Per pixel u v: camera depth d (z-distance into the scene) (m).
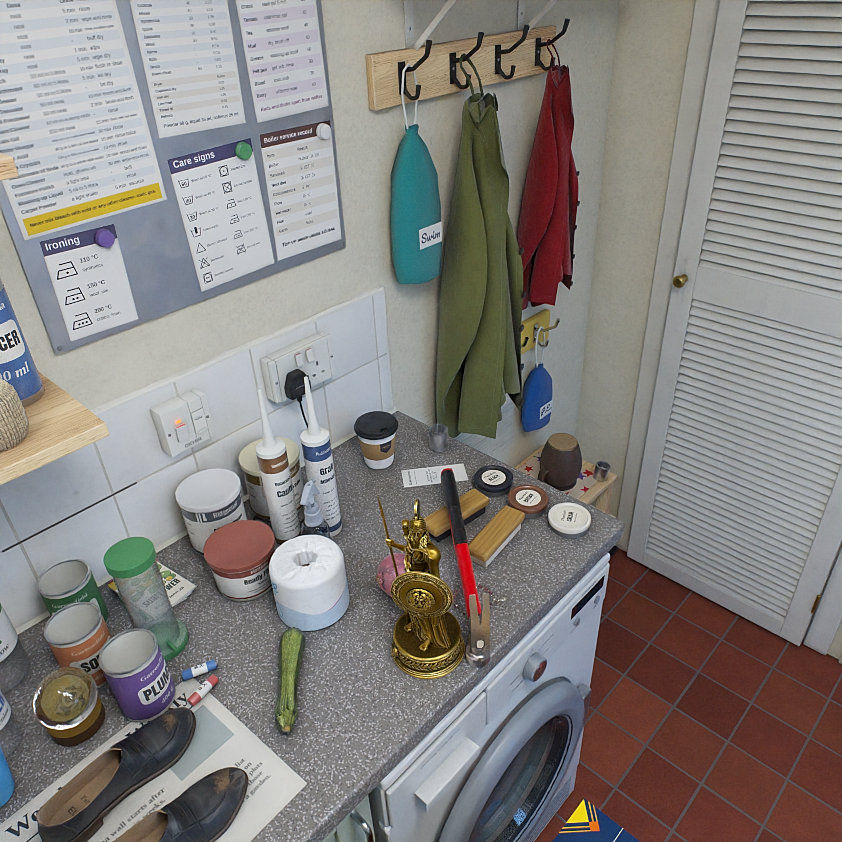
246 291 1.223
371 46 1.230
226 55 1.038
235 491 1.212
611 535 1.261
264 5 1.053
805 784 1.781
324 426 1.480
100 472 1.134
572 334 2.148
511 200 1.683
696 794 1.772
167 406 1.159
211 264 1.144
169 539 1.286
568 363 2.197
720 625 2.204
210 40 1.013
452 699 1.008
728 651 2.123
